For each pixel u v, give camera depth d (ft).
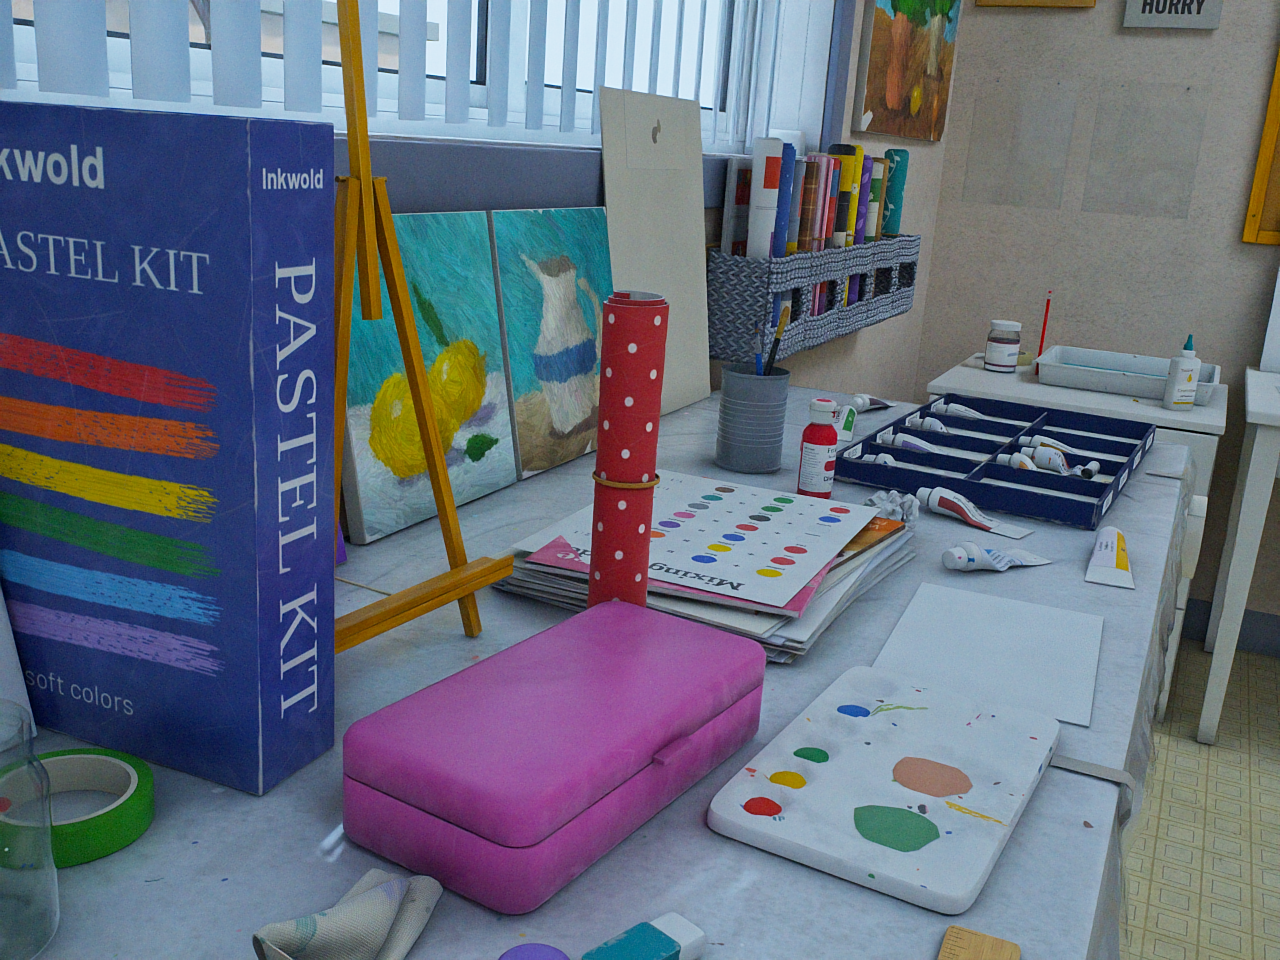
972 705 2.457
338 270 2.266
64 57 2.681
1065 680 2.682
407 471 3.399
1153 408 8.015
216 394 1.856
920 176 9.196
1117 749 2.386
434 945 1.677
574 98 4.763
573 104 4.763
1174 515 4.120
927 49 8.451
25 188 1.915
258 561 1.904
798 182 5.742
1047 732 2.361
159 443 1.924
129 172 1.827
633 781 1.923
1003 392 8.222
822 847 1.916
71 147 1.860
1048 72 9.324
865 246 6.758
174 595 1.984
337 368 2.265
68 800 1.967
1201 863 6.530
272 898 1.755
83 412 1.973
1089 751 2.370
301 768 2.112
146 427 1.927
